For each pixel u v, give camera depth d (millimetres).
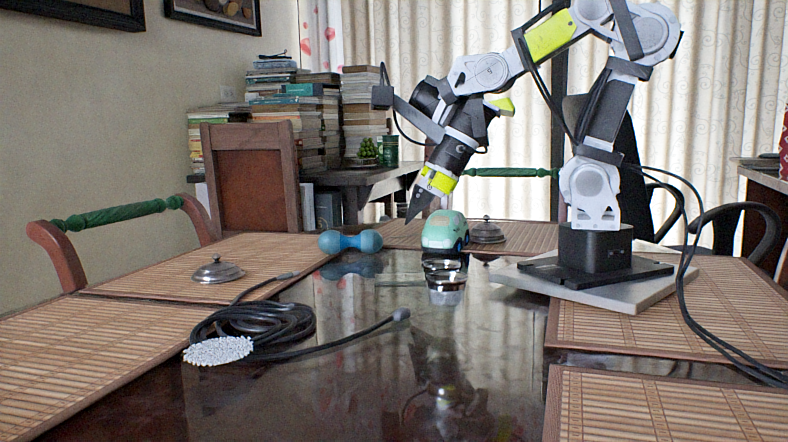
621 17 687
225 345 562
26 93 1635
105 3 1830
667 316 657
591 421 437
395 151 2399
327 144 2338
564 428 428
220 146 1973
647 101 2596
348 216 2112
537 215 2858
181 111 2247
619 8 686
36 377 541
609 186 730
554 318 660
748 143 2503
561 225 787
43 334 653
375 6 2868
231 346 558
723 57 2479
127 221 2007
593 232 736
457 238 982
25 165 1640
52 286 1736
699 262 887
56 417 465
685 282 756
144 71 2057
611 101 718
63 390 512
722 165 2534
